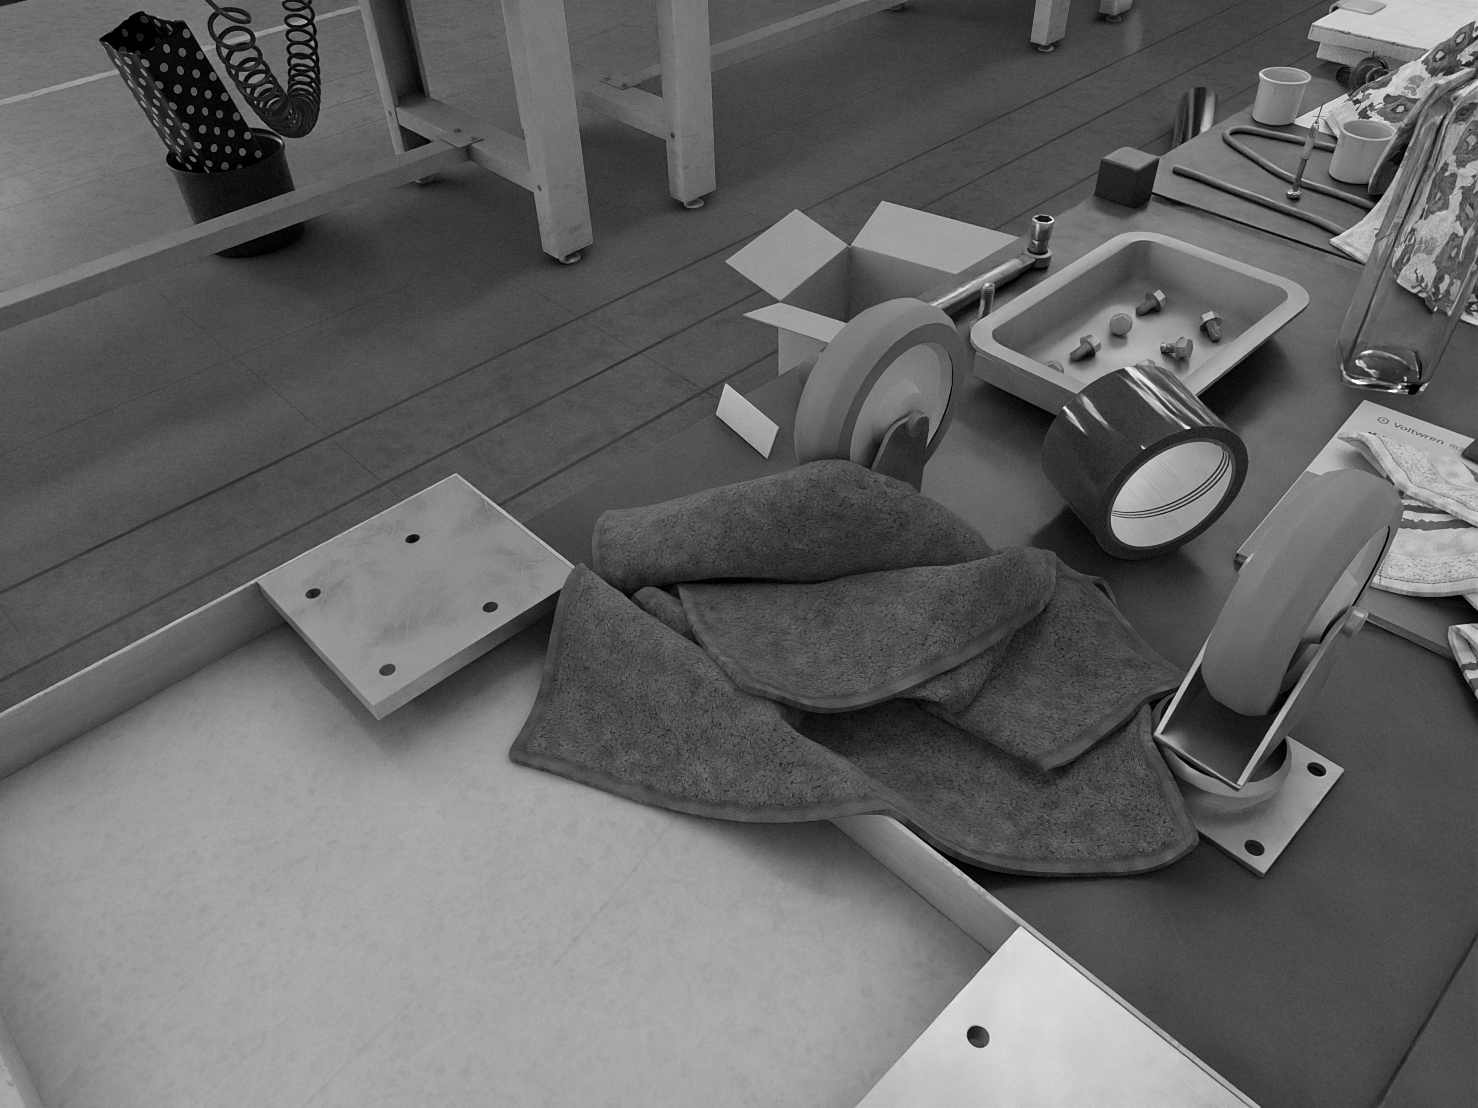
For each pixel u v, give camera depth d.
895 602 0.587
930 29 3.502
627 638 0.588
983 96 3.080
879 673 0.571
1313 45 3.310
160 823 0.553
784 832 0.540
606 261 2.433
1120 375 0.656
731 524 0.616
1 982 0.493
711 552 0.623
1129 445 0.622
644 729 0.575
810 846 0.534
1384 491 0.484
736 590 0.633
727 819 0.533
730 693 0.549
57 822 0.555
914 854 0.499
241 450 1.956
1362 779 0.558
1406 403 0.792
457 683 0.616
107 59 3.489
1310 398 0.799
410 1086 0.456
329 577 0.628
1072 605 0.620
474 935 0.504
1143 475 0.711
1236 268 0.860
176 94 2.224
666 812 0.550
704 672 0.561
